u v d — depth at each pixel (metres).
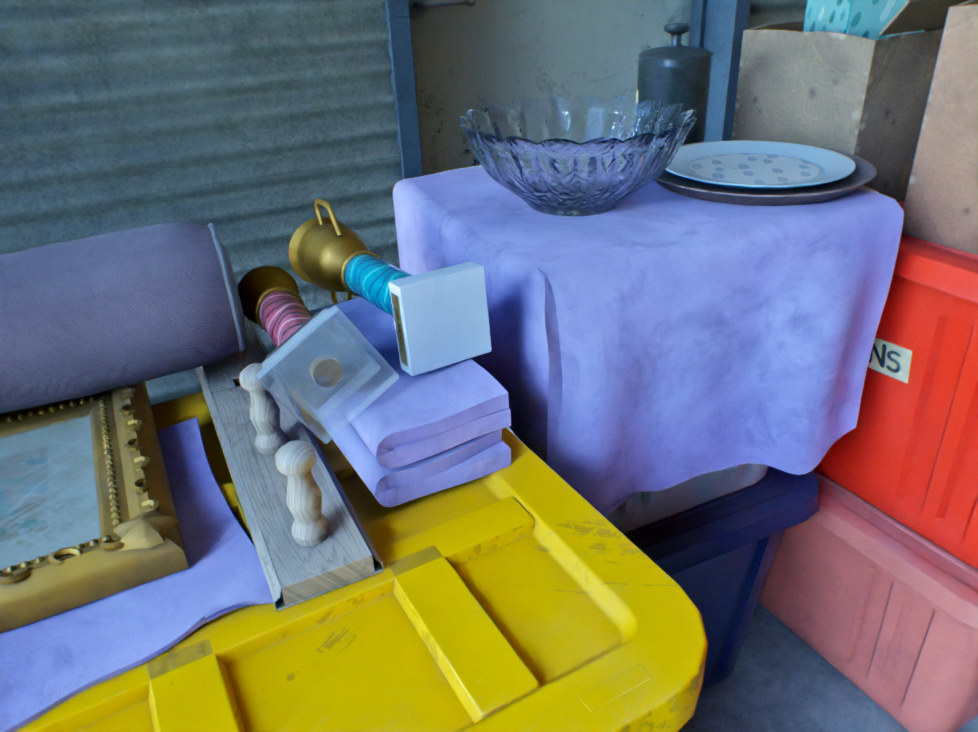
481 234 0.777
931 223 0.928
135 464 0.590
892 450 1.053
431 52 1.878
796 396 0.832
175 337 0.656
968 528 0.990
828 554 1.187
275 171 1.689
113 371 0.651
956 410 0.943
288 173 1.700
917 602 1.070
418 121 1.767
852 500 1.147
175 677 0.451
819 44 0.991
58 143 1.495
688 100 1.003
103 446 0.637
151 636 0.473
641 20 2.081
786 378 0.821
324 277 0.791
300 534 0.514
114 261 0.642
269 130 1.661
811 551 1.221
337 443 0.632
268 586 0.502
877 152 1.010
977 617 0.954
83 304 0.624
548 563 0.535
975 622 0.957
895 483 1.070
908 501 1.070
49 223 1.559
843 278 0.797
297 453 0.486
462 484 0.619
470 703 0.430
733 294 0.757
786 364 0.813
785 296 0.783
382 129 1.748
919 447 1.024
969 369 0.907
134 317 0.636
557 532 0.548
